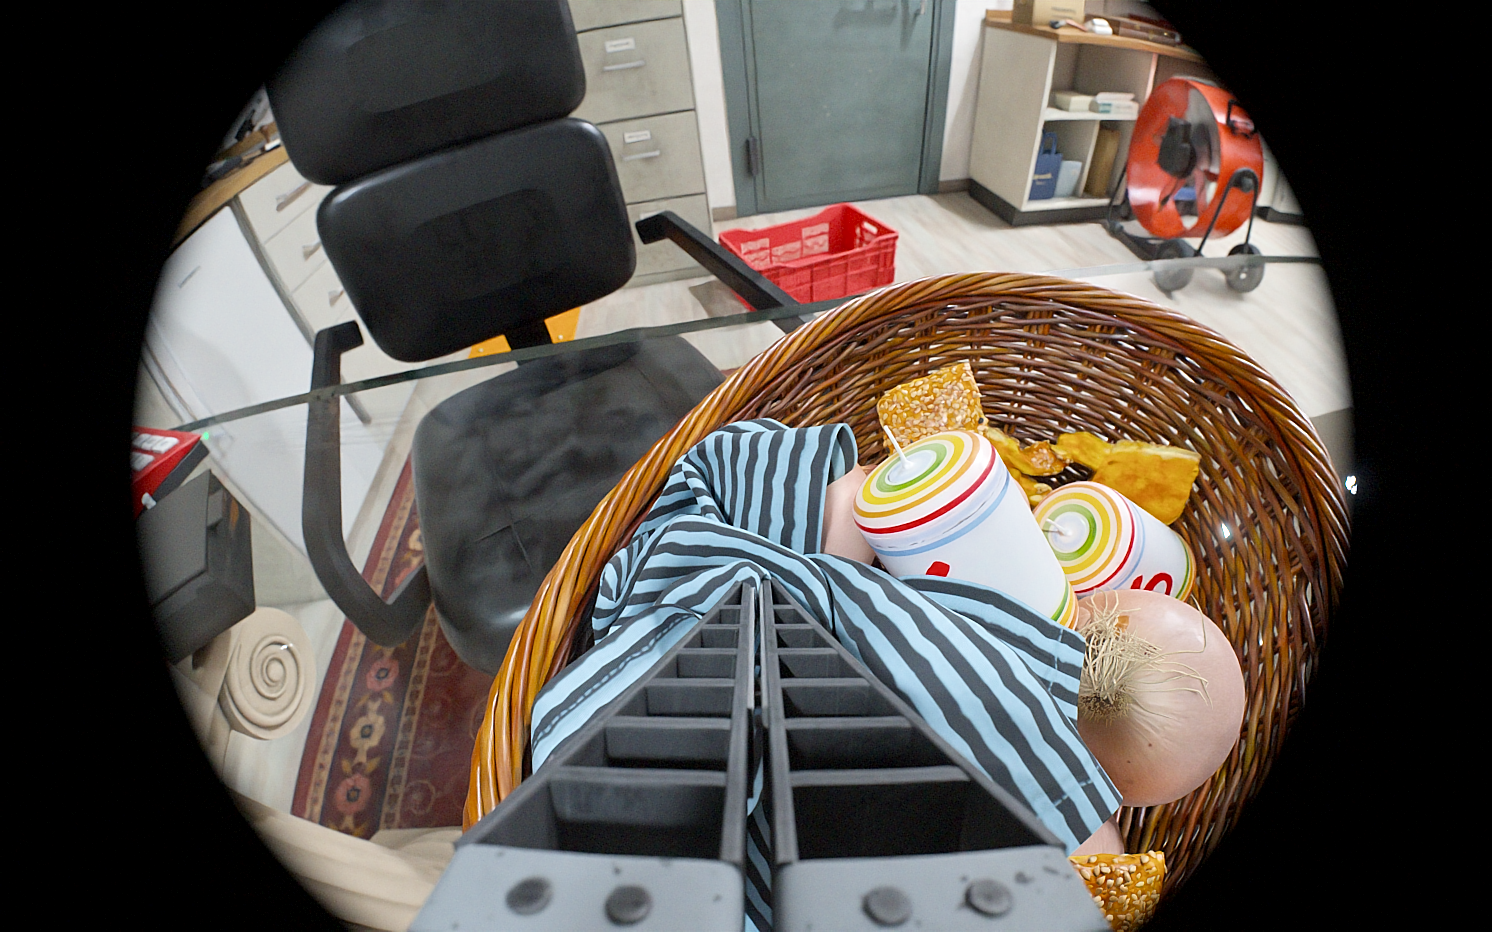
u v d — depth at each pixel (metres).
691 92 1.780
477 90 0.707
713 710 0.093
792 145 2.519
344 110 0.634
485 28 0.667
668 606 0.156
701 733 0.079
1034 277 0.283
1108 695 0.150
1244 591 0.192
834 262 1.926
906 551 0.159
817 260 1.885
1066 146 2.342
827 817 0.066
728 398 0.230
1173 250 1.830
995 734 0.109
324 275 1.349
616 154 1.888
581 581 0.171
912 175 2.701
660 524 0.201
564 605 0.163
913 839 0.066
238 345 1.028
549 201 0.834
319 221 0.698
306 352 1.260
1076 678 0.150
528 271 0.874
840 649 0.107
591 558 0.175
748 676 0.097
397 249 0.759
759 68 2.260
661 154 1.913
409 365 1.875
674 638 0.159
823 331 0.266
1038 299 0.287
